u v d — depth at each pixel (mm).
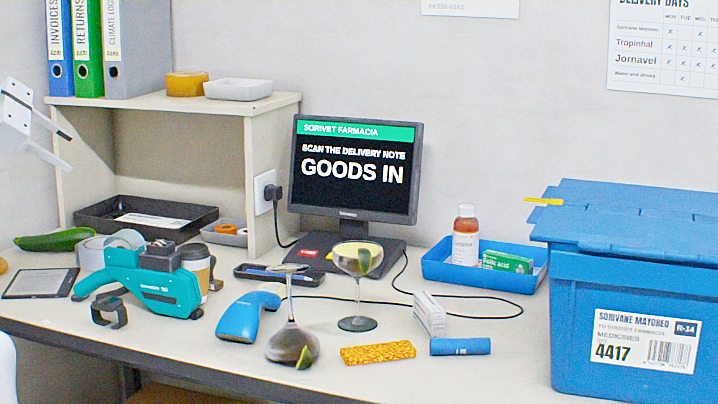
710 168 1599
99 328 1443
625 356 1156
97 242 1790
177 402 2046
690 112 1588
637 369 1160
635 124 1638
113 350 1388
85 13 1798
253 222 1774
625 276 1112
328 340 1411
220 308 1540
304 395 1254
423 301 1445
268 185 1782
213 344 1391
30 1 1875
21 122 1317
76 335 1417
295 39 1881
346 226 1817
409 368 1311
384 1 1777
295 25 1872
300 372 1297
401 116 1830
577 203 1299
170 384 2298
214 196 2053
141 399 2051
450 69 1760
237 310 1402
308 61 1883
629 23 1588
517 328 1454
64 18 1829
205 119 2007
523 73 1702
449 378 1277
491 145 1768
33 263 1760
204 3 1948
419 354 1359
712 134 1581
